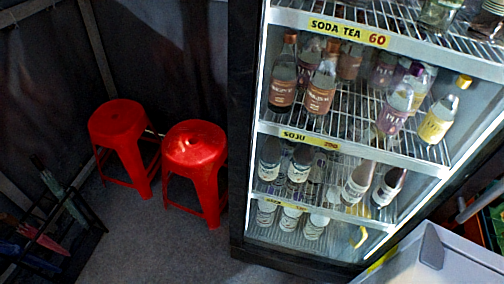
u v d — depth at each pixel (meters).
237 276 1.294
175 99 1.592
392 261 0.666
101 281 1.207
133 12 1.206
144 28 1.263
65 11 1.133
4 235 1.093
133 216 1.460
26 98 1.074
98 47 1.359
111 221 1.426
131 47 1.365
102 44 1.393
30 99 1.096
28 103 1.096
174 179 1.642
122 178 1.616
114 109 1.345
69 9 1.151
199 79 1.418
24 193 1.159
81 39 1.286
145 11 1.188
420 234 0.577
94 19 1.263
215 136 1.265
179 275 1.274
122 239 1.366
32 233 0.880
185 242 1.390
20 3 0.928
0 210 1.049
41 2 0.959
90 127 1.253
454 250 0.548
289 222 1.116
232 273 1.302
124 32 1.305
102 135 1.226
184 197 1.566
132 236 1.383
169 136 1.247
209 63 1.324
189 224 1.459
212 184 1.244
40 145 1.215
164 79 1.484
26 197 1.118
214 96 1.491
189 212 1.393
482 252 0.536
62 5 1.104
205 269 1.306
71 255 1.202
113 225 1.412
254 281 1.283
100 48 1.376
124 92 1.636
